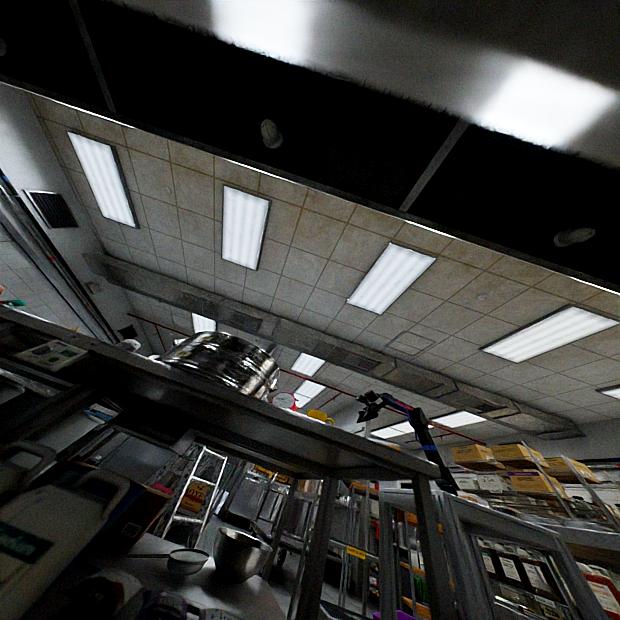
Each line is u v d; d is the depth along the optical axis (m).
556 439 3.419
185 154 2.138
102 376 0.948
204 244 2.906
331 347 3.320
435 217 1.106
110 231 3.223
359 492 2.367
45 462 0.452
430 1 0.079
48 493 0.393
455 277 2.288
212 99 1.073
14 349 1.062
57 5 1.065
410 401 4.416
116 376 0.871
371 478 0.757
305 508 4.082
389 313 2.891
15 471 0.414
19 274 2.851
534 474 1.866
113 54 1.069
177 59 1.040
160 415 1.087
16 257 2.736
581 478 1.844
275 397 0.696
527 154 0.982
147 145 2.176
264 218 2.350
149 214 2.796
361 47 0.103
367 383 4.368
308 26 0.102
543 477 1.826
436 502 0.630
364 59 0.110
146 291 3.613
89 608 0.465
